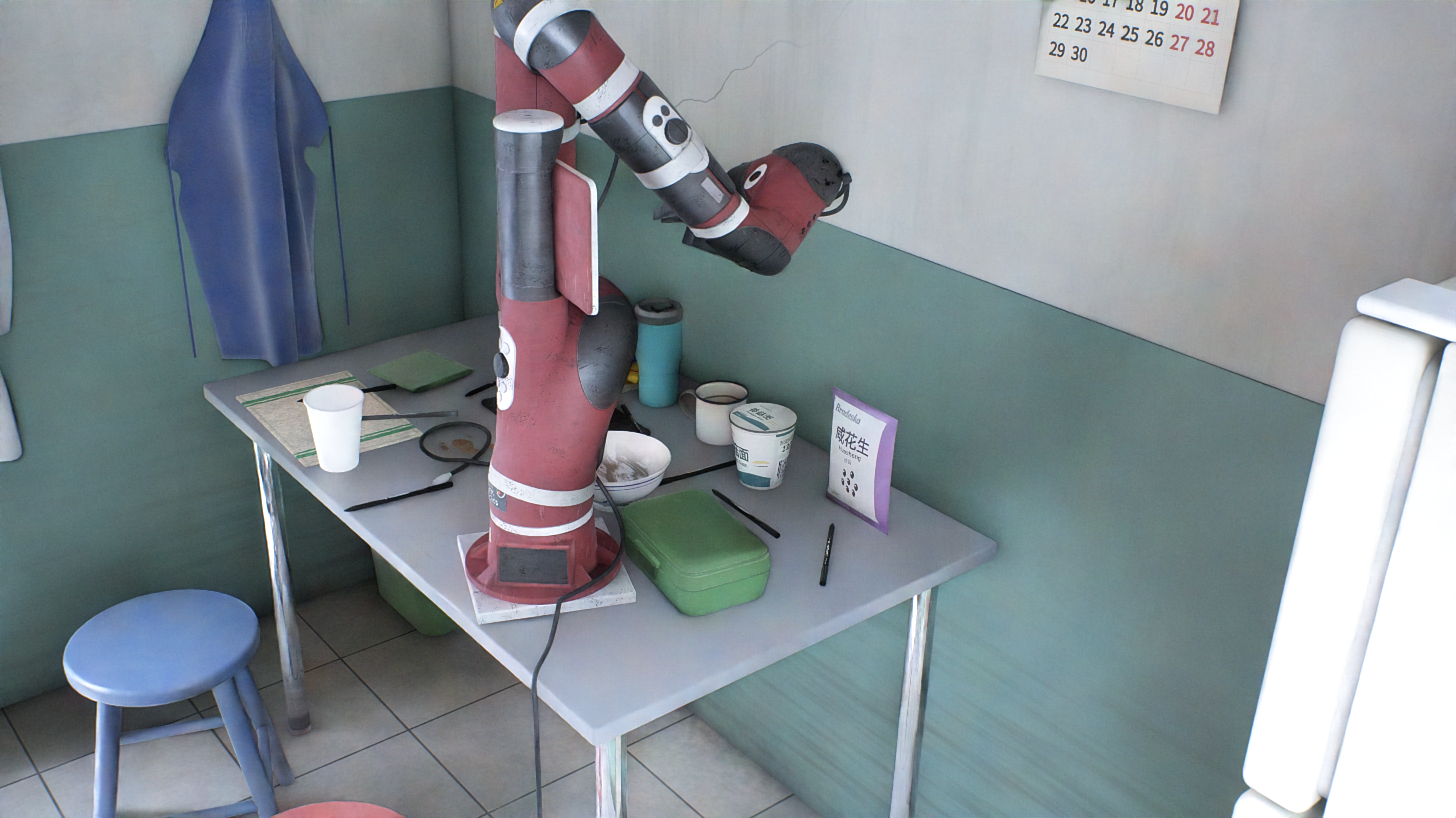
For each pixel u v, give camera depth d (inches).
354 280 116.10
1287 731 37.86
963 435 79.78
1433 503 33.07
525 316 67.26
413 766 104.25
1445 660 33.82
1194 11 61.53
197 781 102.16
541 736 107.77
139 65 99.56
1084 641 76.54
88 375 104.73
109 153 100.24
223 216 106.11
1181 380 67.42
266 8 99.21
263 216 102.99
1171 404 68.22
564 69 64.25
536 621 71.01
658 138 66.04
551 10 62.77
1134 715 75.08
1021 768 82.98
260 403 93.26
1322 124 58.86
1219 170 63.12
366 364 99.76
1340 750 36.84
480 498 82.45
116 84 99.01
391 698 111.59
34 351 101.63
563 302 68.01
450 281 122.05
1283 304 62.33
